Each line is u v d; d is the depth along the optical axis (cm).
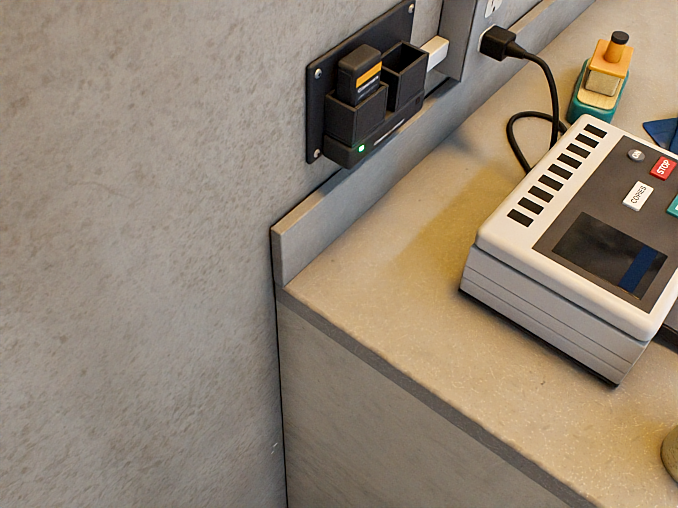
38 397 47.7
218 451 79.7
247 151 53.0
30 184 37.7
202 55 43.4
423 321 65.2
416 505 79.4
